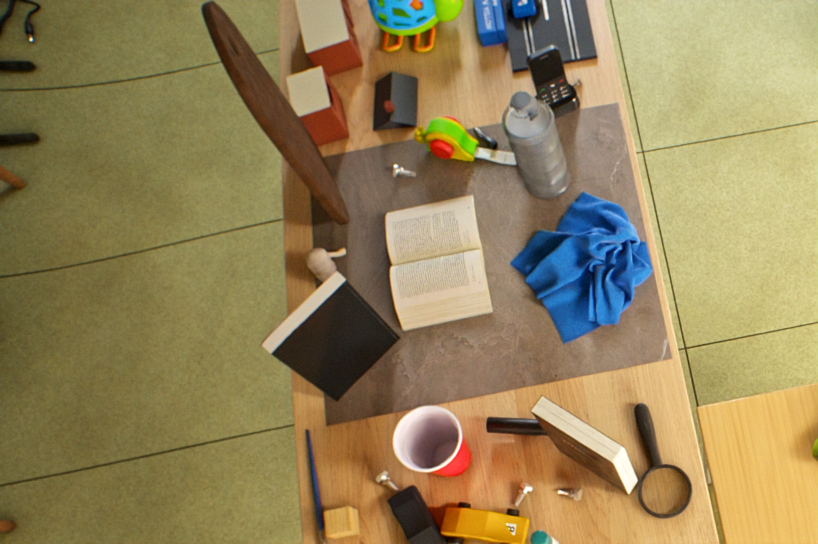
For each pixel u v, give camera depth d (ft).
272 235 7.148
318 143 4.601
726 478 4.929
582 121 4.700
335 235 4.465
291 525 6.429
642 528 4.044
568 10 4.894
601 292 4.342
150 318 6.906
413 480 4.091
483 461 4.125
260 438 6.624
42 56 7.652
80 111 7.497
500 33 4.768
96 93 7.558
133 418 6.648
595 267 4.395
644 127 7.527
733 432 5.012
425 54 4.819
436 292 4.284
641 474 4.122
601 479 4.111
